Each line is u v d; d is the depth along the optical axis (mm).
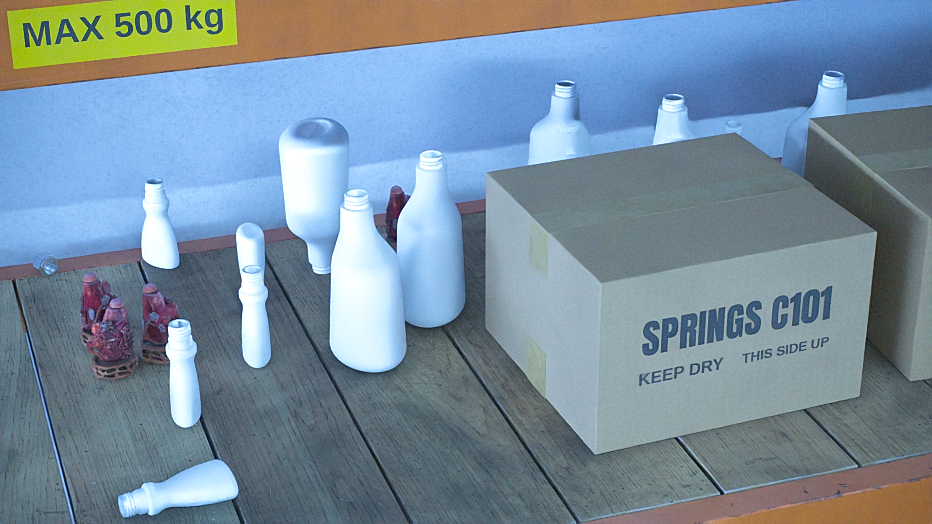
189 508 1782
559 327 1897
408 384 2000
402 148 2450
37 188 2307
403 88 2413
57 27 1347
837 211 1927
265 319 2023
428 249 2067
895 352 2022
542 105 2492
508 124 2487
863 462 1851
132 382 2007
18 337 2102
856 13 2593
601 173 2021
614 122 2540
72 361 2050
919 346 1980
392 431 1911
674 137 2243
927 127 2141
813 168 2174
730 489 1808
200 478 1776
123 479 1830
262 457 1865
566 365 1896
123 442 1894
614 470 1841
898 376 2010
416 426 1919
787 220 1907
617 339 1813
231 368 2033
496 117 2477
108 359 2006
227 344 2083
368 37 1432
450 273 2089
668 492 1804
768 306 1868
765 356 1894
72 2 1344
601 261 1820
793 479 1826
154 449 1881
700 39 2529
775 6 2545
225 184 2389
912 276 1962
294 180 2140
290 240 2335
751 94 2594
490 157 2500
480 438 1897
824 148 2138
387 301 1982
